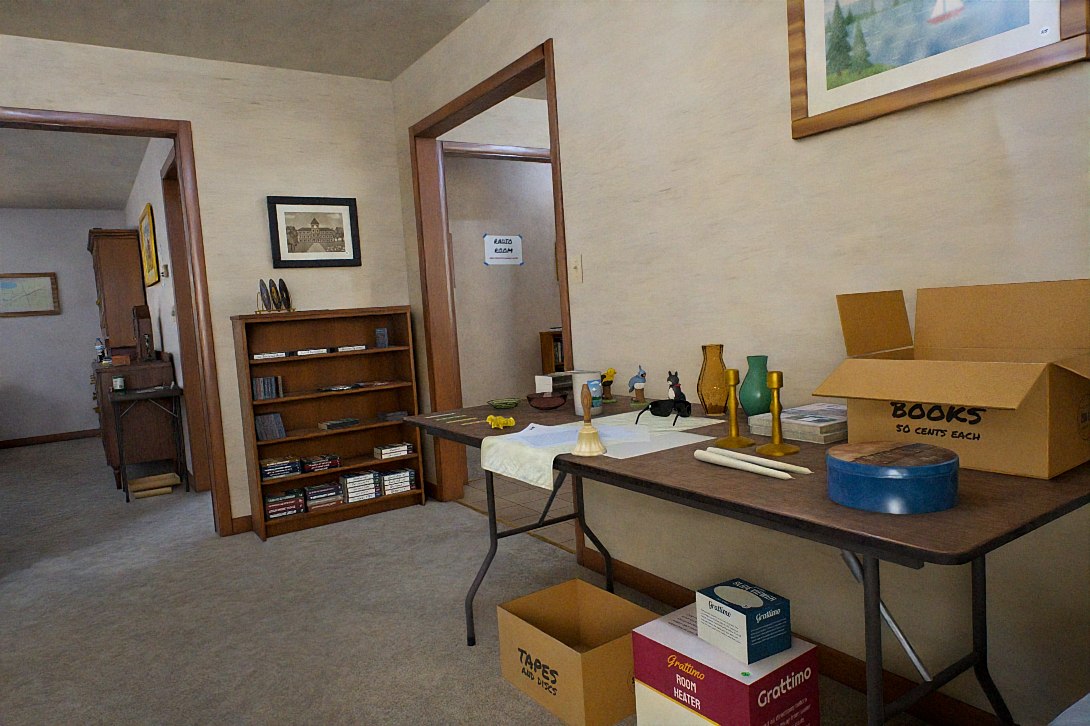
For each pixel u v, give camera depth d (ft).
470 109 11.343
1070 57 4.434
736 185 6.868
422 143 12.938
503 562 10.034
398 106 13.355
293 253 12.576
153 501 15.020
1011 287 4.791
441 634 7.912
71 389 24.864
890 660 6.005
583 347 9.217
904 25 5.311
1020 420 3.964
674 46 7.362
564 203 9.250
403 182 13.515
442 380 13.304
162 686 7.165
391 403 13.659
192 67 11.672
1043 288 4.636
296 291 12.692
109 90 11.051
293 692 6.883
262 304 11.747
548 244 20.578
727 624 5.072
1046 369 3.836
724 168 6.971
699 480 4.362
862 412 4.731
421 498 13.256
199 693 6.984
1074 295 4.494
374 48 11.810
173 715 6.614
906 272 5.557
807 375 6.411
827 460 3.812
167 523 13.236
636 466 4.839
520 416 7.412
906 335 5.238
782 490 4.023
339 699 6.694
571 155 9.021
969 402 3.821
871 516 3.469
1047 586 4.945
